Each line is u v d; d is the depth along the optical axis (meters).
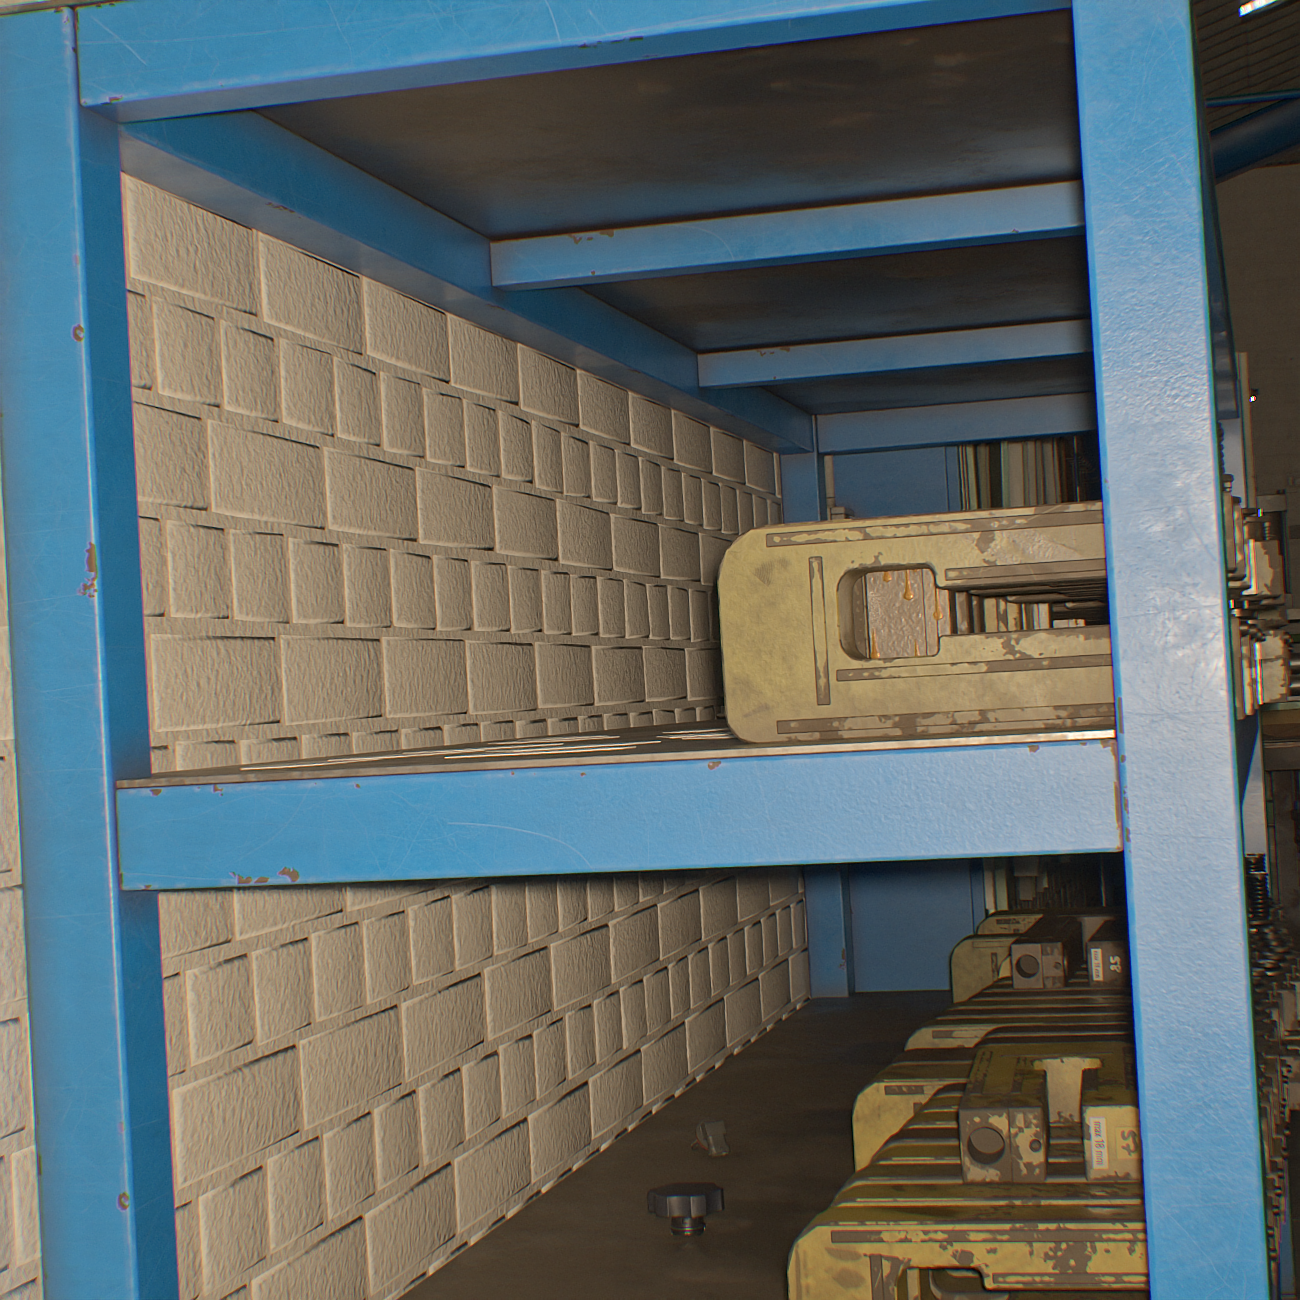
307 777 1.397
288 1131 1.812
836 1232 1.576
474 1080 2.224
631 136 1.849
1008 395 3.663
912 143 1.927
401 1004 2.064
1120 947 2.676
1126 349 1.281
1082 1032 2.364
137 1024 1.437
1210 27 8.898
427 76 1.412
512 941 2.359
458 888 2.225
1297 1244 3.920
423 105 1.719
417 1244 2.057
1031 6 1.336
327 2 1.396
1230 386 3.190
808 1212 2.206
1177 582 1.274
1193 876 1.271
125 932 1.429
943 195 2.110
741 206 2.137
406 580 2.130
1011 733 1.316
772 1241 2.097
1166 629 1.275
